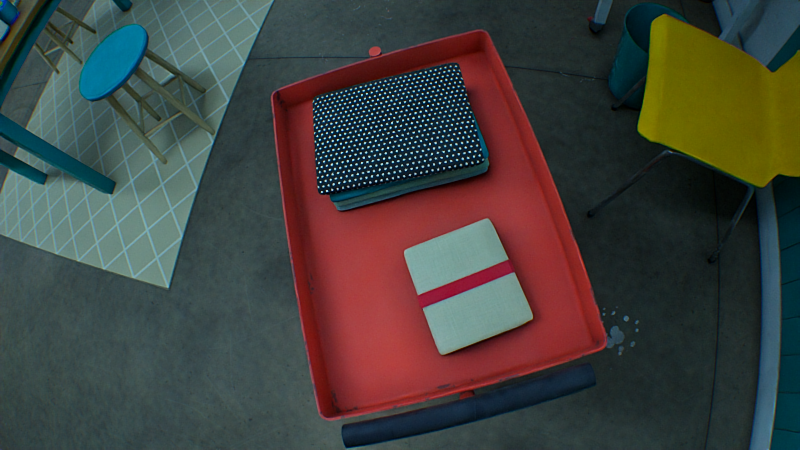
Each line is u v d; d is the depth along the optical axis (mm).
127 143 1609
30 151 1113
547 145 1296
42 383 1343
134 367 1295
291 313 1265
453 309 432
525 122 475
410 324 468
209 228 1405
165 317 1332
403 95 491
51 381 1338
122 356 1316
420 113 479
